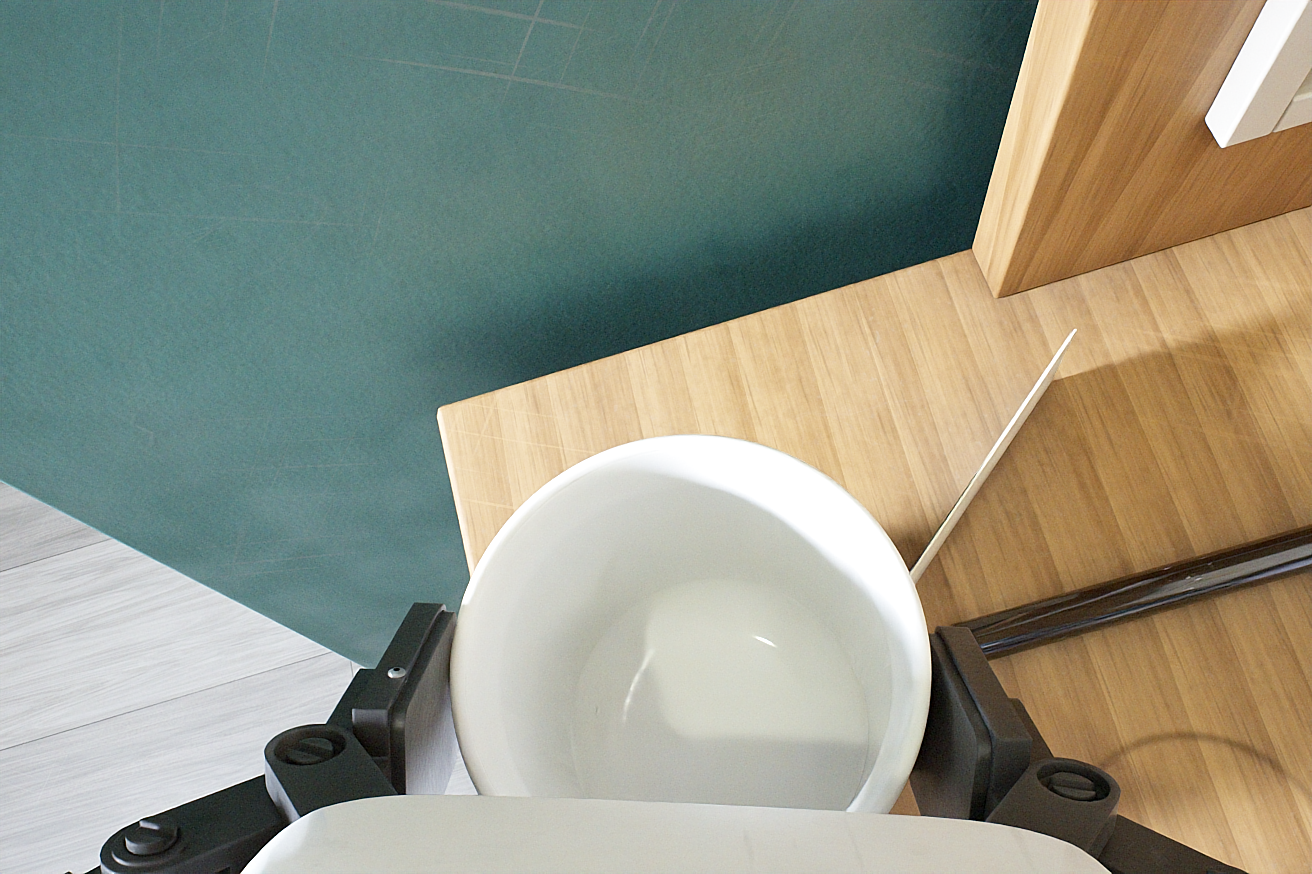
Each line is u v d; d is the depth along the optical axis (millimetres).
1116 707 267
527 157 268
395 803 128
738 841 121
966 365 305
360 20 218
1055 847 125
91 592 1163
